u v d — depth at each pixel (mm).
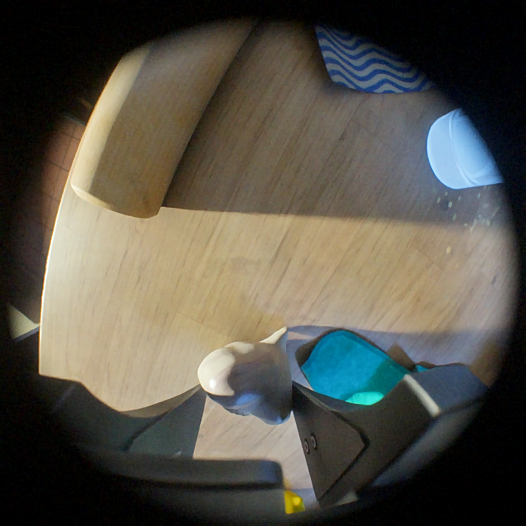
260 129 112
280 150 116
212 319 143
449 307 146
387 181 121
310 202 124
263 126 112
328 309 143
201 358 151
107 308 139
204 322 143
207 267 133
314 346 151
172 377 156
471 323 152
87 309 139
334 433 62
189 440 86
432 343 155
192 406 94
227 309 141
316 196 123
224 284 136
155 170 86
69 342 147
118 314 141
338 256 133
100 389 160
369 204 125
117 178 76
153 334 145
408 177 120
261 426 173
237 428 173
